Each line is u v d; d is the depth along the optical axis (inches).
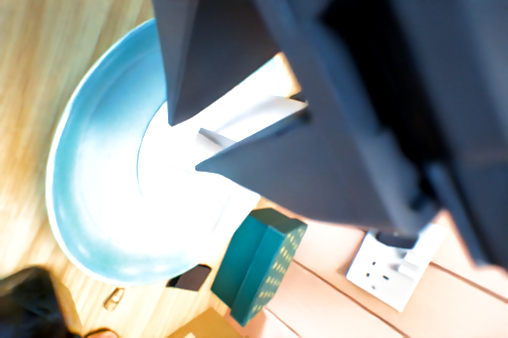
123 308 9.19
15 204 5.06
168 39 2.17
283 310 17.96
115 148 5.99
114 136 5.84
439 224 14.06
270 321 18.38
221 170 2.86
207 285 14.64
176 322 13.35
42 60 4.47
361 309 15.46
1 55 4.08
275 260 12.82
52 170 4.30
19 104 4.47
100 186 6.10
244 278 13.78
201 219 8.20
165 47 2.32
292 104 5.62
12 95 4.36
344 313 15.90
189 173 7.20
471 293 13.09
